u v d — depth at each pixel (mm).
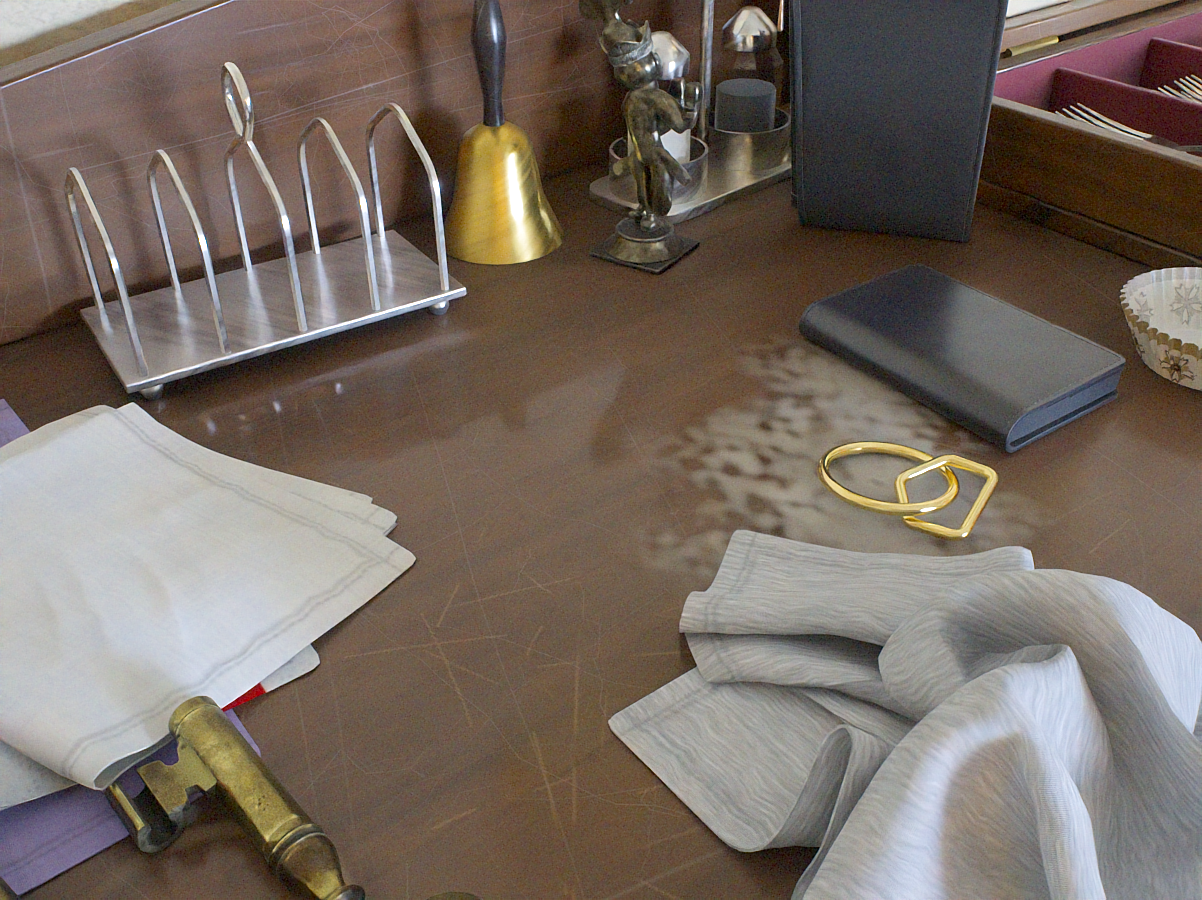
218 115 491
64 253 475
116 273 408
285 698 315
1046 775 236
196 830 280
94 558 343
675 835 277
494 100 516
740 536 366
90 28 486
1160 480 391
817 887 239
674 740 299
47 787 284
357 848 275
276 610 332
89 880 269
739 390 441
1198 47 653
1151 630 271
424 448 412
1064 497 384
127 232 488
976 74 474
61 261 476
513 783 291
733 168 607
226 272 503
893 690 291
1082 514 376
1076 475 394
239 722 307
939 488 387
